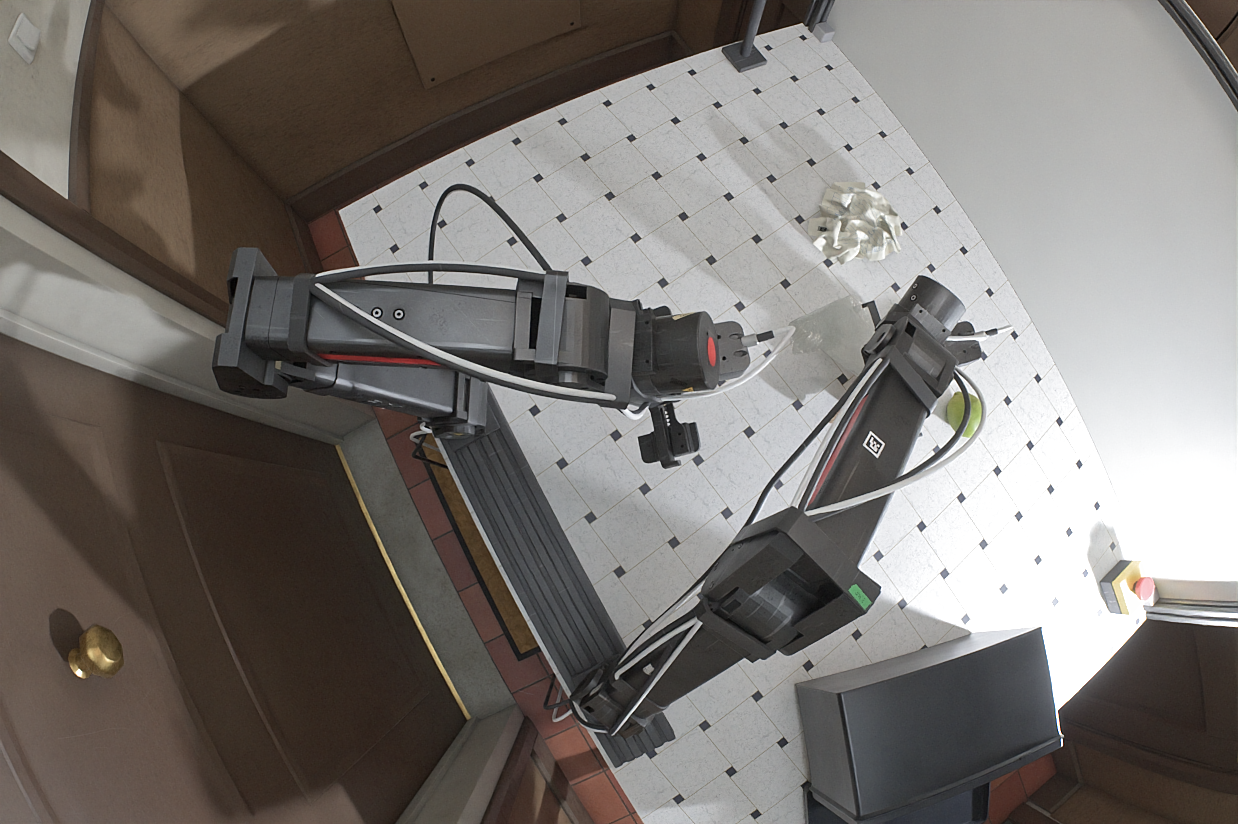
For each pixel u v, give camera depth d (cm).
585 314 39.9
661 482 78.6
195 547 77.3
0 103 37.4
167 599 65.8
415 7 120.3
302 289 34.7
